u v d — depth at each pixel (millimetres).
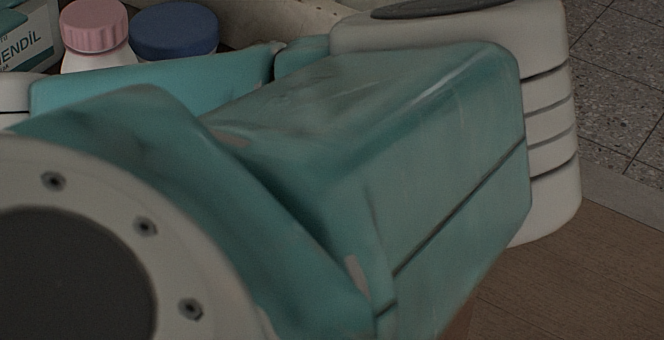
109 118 170
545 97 306
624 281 1844
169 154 172
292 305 164
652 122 2239
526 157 301
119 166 163
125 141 172
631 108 2279
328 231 179
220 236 170
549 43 305
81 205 143
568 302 1801
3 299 125
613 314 1779
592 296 1813
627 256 1897
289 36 807
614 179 2075
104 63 668
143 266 142
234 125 199
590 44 2489
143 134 171
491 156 268
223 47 860
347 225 184
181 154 172
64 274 133
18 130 165
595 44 2490
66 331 127
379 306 187
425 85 240
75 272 134
